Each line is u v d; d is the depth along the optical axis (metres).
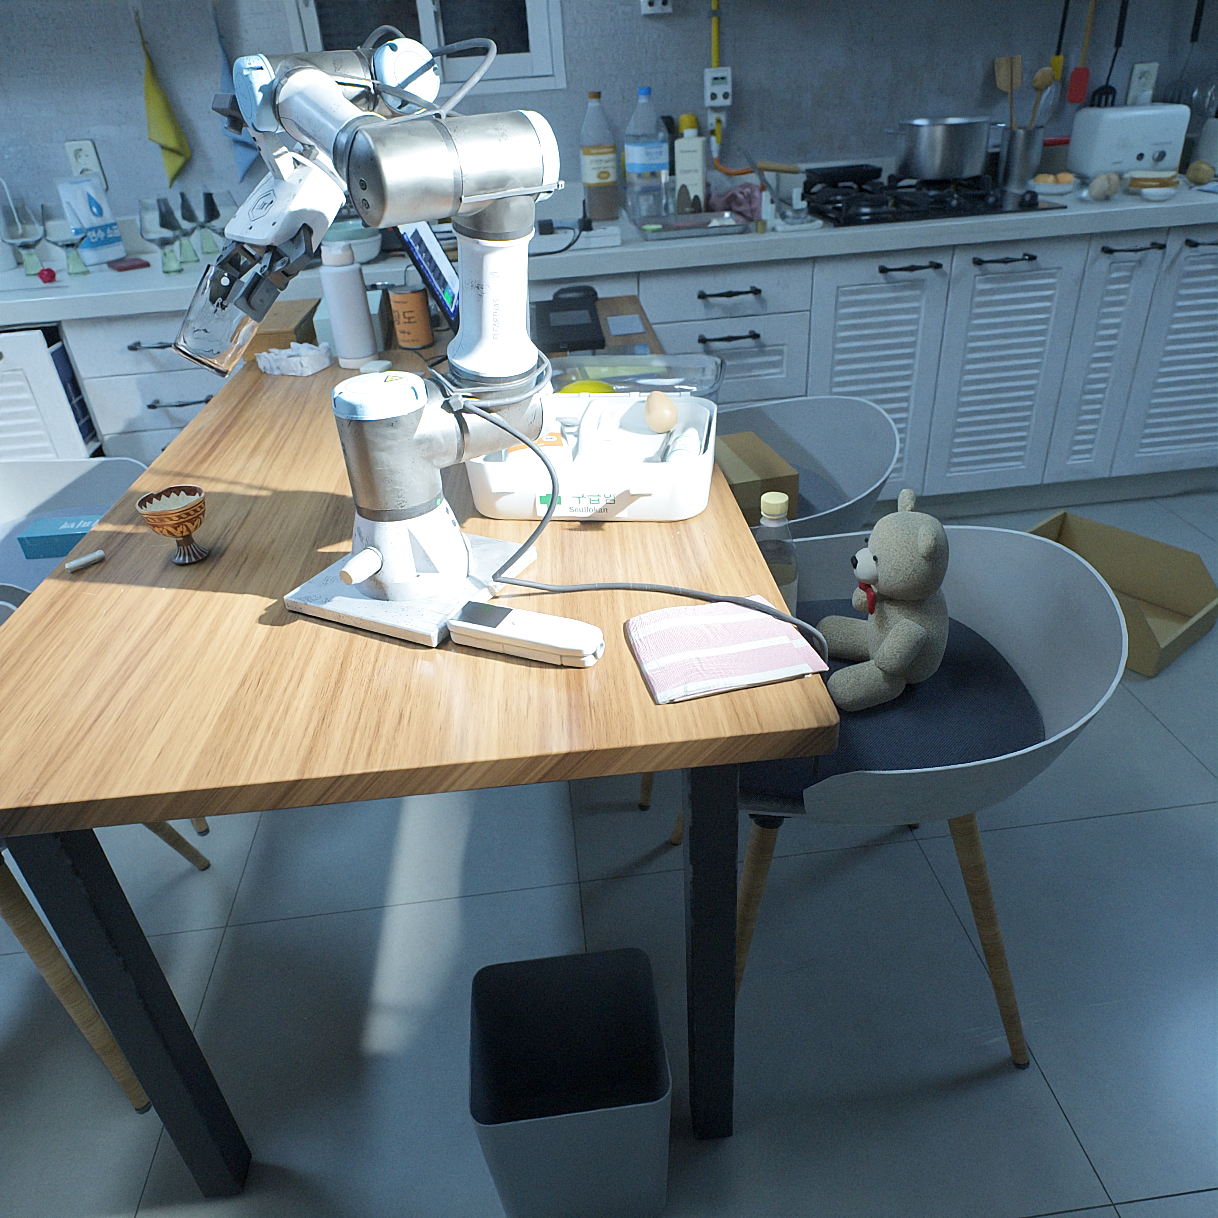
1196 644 2.052
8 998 1.434
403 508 0.891
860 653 1.195
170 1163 1.199
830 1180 1.133
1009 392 2.425
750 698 0.779
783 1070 1.258
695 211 2.365
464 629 0.857
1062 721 1.066
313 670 0.855
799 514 1.616
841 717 1.125
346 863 1.637
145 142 2.411
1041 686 1.142
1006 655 1.224
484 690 0.811
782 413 1.830
